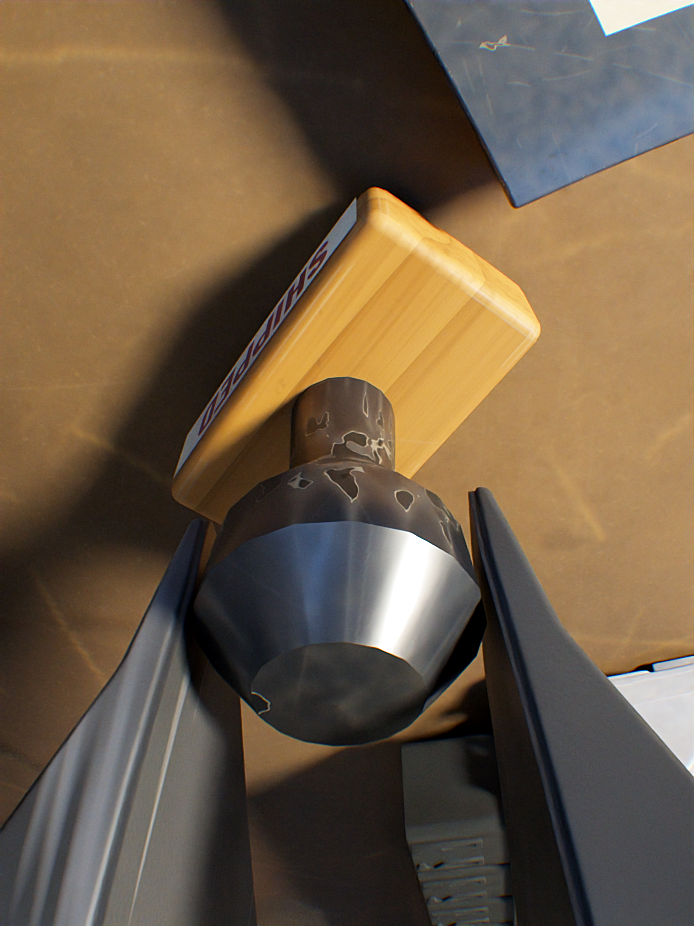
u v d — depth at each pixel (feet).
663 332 0.471
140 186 0.409
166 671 0.267
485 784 0.646
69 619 0.633
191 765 0.276
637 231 0.428
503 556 0.291
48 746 0.767
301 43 0.361
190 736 0.279
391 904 1.051
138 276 0.444
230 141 0.395
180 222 0.424
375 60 0.368
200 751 0.288
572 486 0.549
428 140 0.397
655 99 0.325
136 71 0.366
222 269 0.444
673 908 0.165
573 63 0.317
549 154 0.347
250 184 0.412
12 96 0.367
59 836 0.208
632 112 0.331
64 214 0.416
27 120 0.377
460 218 0.426
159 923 0.220
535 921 0.249
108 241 0.429
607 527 0.574
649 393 0.500
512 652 0.253
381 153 0.402
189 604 0.296
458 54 0.316
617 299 0.457
